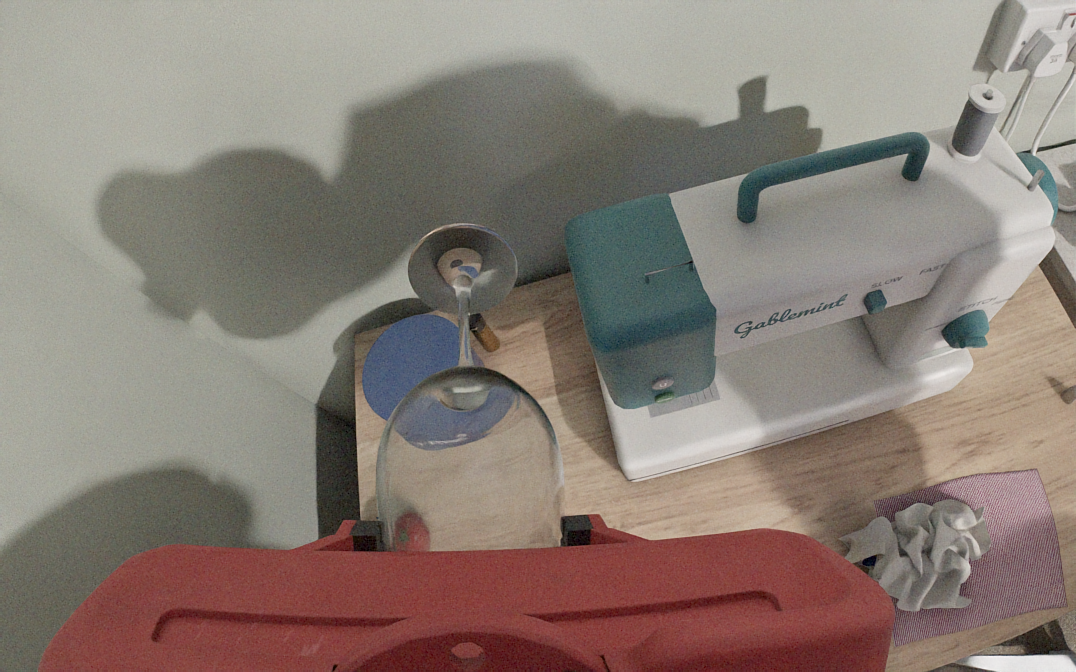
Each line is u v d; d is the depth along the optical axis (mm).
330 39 409
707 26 458
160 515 564
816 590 119
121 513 509
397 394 627
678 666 89
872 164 370
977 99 310
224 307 685
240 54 399
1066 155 629
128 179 474
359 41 417
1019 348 546
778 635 93
